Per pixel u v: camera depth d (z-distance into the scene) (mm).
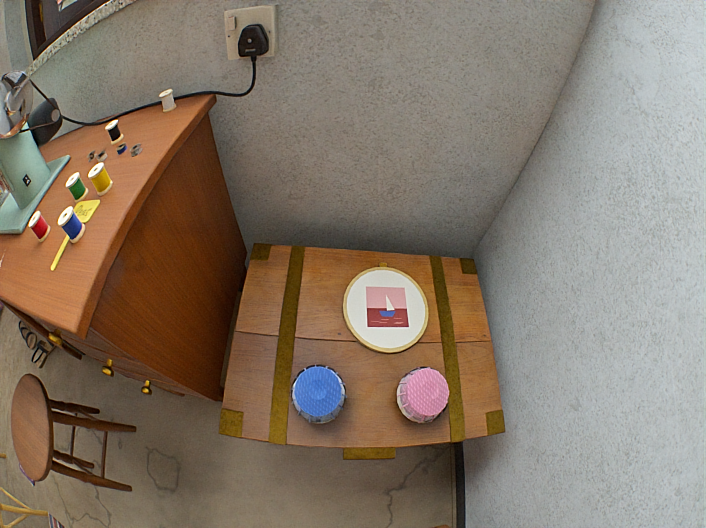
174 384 410
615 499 175
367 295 562
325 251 621
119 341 235
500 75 388
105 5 175
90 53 252
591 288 348
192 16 286
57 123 223
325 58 390
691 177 129
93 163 273
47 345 671
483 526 497
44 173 224
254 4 296
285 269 584
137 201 244
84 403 630
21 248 171
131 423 663
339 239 782
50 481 343
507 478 477
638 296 242
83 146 304
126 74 332
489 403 464
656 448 141
